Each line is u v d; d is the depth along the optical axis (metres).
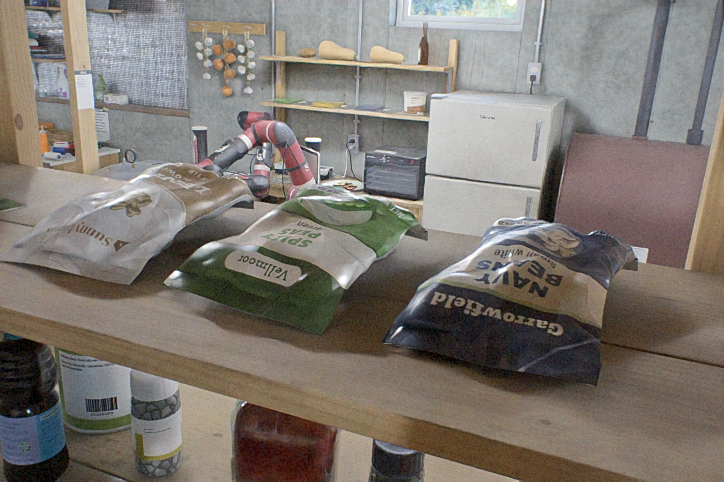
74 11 2.484
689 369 0.383
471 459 0.315
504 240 0.458
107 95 4.882
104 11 4.559
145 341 0.387
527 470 0.304
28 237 0.518
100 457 0.668
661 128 3.466
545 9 3.526
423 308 0.399
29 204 0.654
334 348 0.389
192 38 4.443
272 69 4.248
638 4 3.347
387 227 0.532
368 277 0.503
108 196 0.551
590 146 3.134
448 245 0.588
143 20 4.693
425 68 3.595
